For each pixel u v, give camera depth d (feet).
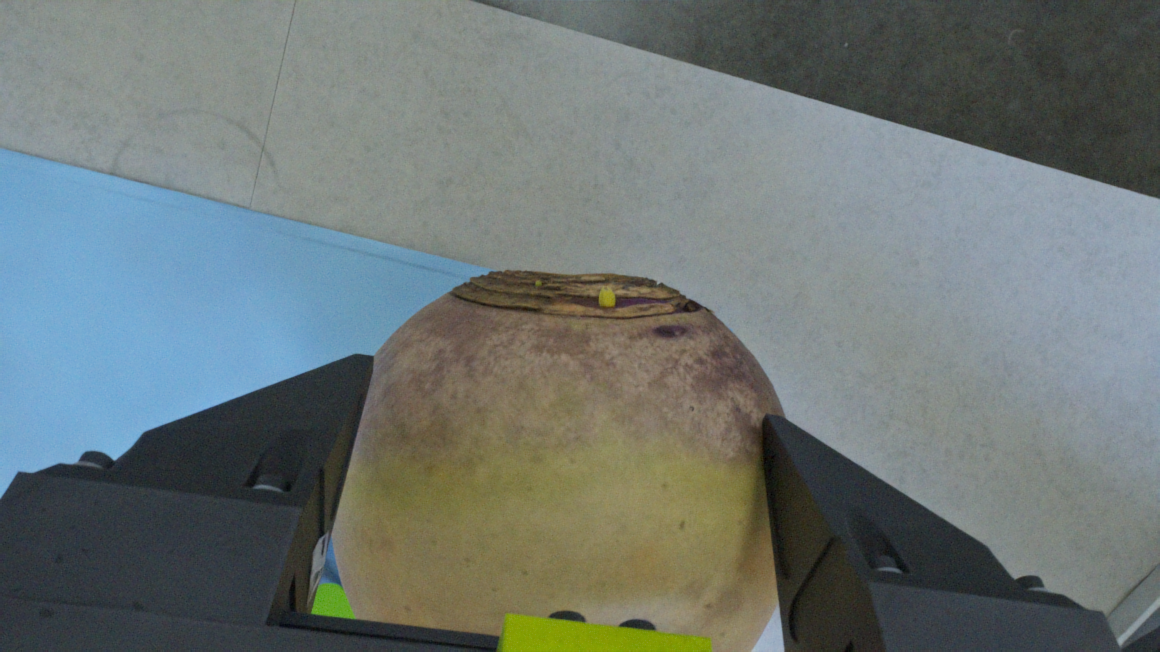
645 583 0.600
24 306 1.074
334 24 1.083
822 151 1.170
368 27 1.088
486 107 1.115
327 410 0.557
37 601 0.381
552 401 0.618
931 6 3.721
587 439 0.606
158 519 0.425
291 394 0.569
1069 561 1.283
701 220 1.163
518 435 0.608
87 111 1.062
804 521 0.572
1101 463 1.270
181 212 1.082
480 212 1.129
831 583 0.524
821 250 1.186
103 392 1.096
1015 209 1.210
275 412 0.542
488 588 0.598
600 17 3.572
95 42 1.055
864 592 0.476
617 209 1.149
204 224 1.087
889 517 0.556
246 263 1.098
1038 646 0.462
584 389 0.625
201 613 0.394
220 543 0.422
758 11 3.641
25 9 1.042
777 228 1.176
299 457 0.508
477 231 1.131
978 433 1.243
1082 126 3.859
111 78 1.061
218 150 1.084
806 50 3.683
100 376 1.094
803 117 1.162
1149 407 1.268
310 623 0.453
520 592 0.595
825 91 3.712
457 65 1.105
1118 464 1.273
